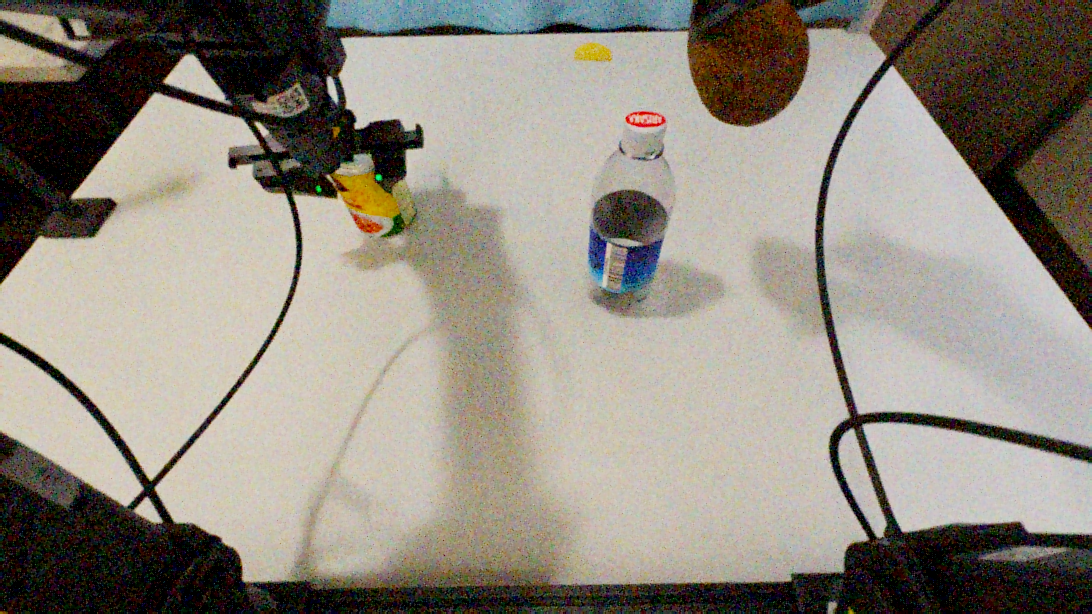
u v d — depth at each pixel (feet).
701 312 1.648
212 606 0.801
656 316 1.641
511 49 2.638
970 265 1.749
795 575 1.127
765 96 0.929
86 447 1.407
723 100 0.970
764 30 0.887
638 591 1.129
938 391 1.474
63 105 4.725
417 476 1.348
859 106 0.830
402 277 1.750
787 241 1.825
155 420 1.451
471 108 2.333
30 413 1.469
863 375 1.507
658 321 1.629
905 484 1.320
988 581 0.625
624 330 1.611
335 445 1.401
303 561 1.231
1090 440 1.383
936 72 3.235
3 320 1.664
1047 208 3.870
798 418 1.430
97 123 4.899
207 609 0.791
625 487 1.325
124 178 2.074
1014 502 1.291
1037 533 0.522
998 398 1.458
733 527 1.264
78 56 0.486
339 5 2.690
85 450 1.402
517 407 1.461
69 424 1.447
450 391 1.493
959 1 2.857
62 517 0.596
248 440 1.413
